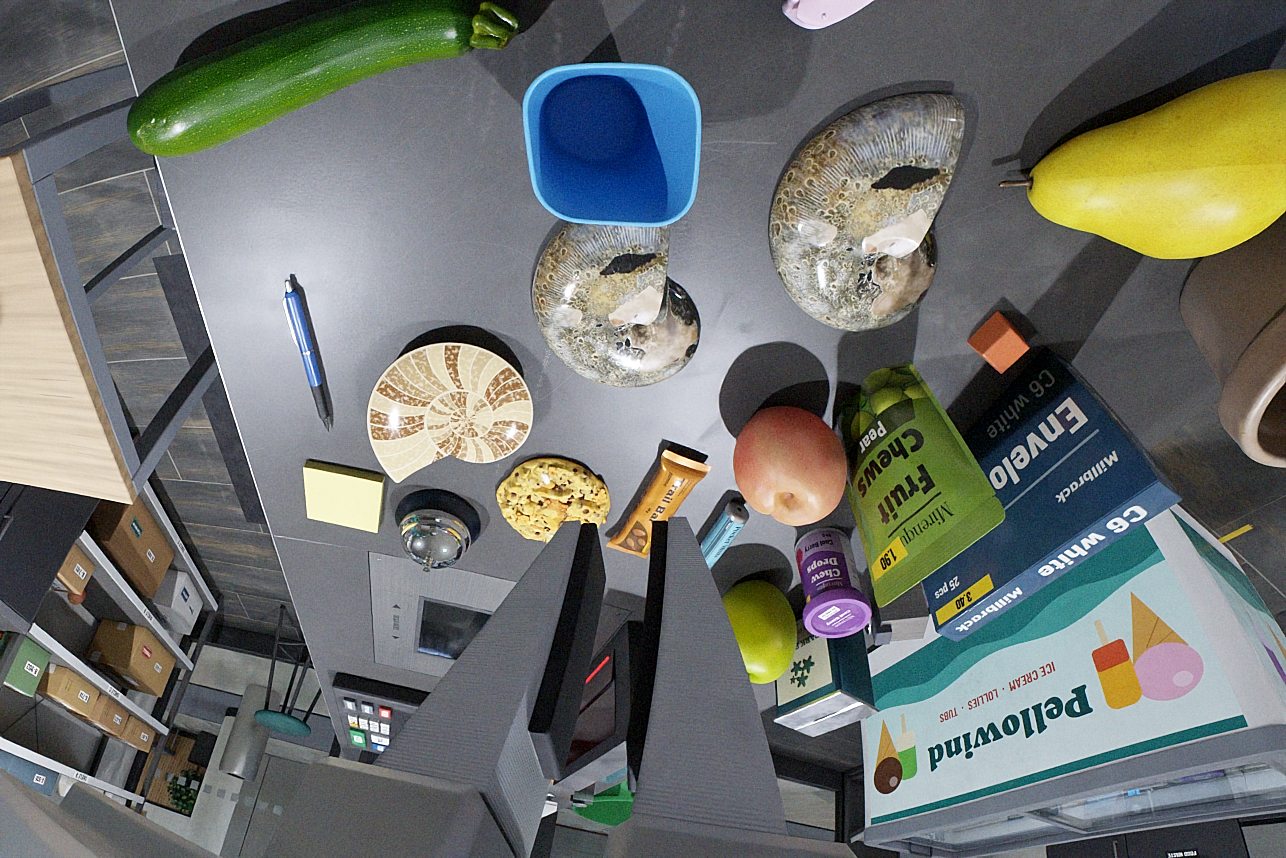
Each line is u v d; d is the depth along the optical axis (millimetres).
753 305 186
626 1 73
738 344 213
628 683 504
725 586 416
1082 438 78
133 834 53
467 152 170
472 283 248
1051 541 107
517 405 306
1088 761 425
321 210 222
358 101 153
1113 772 357
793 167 104
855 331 157
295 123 169
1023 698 644
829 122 79
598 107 123
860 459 196
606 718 554
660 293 190
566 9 85
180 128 146
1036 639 607
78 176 754
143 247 754
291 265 263
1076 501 88
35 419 439
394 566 573
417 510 446
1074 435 82
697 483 313
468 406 318
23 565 1318
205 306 304
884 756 1218
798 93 75
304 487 484
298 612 750
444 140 166
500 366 285
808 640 376
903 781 1099
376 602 661
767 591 364
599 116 127
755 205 134
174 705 2605
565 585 51
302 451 436
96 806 60
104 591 1954
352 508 481
